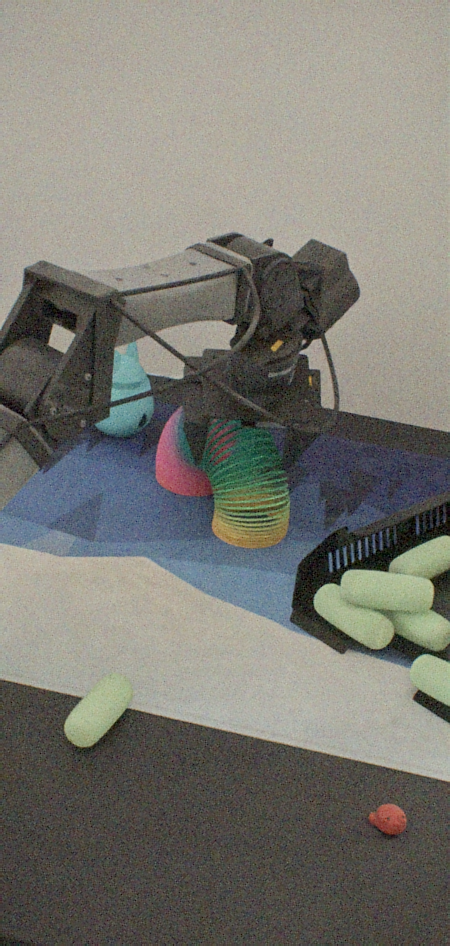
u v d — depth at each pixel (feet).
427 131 6.921
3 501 5.334
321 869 5.282
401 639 6.179
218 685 5.941
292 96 6.987
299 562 6.563
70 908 5.075
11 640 6.051
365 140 6.993
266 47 6.930
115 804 5.440
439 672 5.867
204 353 6.385
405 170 7.006
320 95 6.960
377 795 5.566
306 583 6.279
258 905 5.142
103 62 7.108
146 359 7.613
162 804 5.456
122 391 7.034
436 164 6.967
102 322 5.289
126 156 7.251
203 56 7.003
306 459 7.158
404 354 7.330
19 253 7.543
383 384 7.407
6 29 7.144
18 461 5.314
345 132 6.998
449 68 6.800
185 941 5.007
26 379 5.323
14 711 5.758
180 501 6.835
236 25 6.922
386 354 7.348
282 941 5.036
